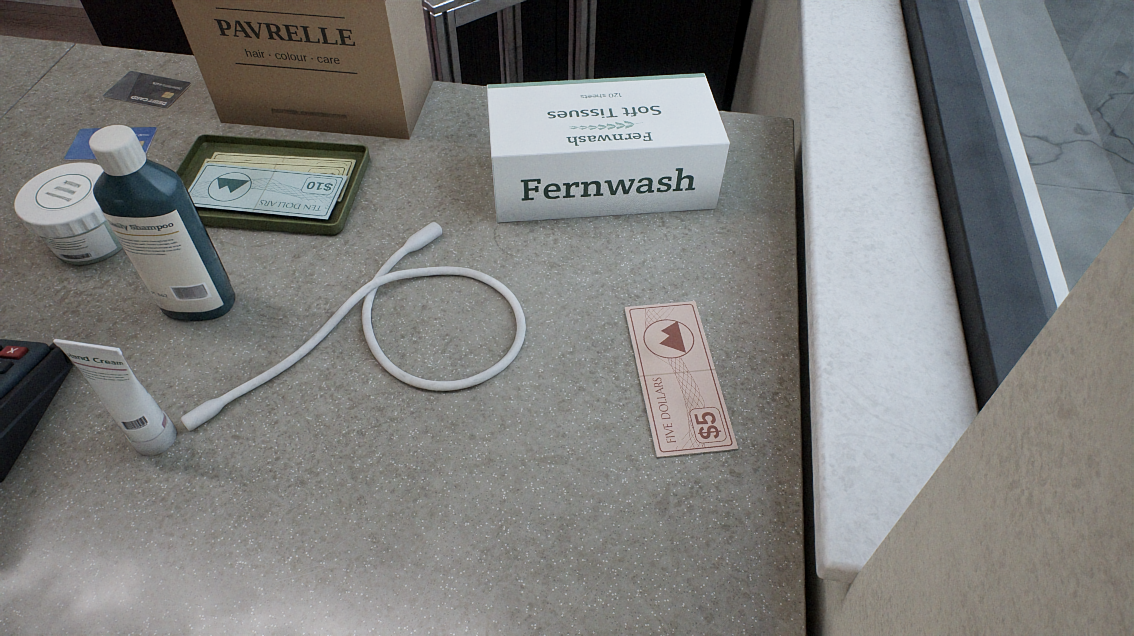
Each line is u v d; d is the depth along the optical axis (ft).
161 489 2.023
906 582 1.377
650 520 1.974
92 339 2.327
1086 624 0.847
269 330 2.351
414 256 2.544
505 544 1.933
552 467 2.066
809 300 2.160
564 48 6.794
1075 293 0.957
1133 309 0.839
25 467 2.061
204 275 2.242
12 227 2.621
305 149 2.853
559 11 6.541
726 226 2.635
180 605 1.837
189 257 2.174
